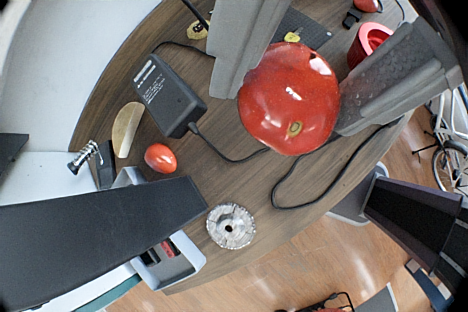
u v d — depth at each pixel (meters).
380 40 0.146
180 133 0.296
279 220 0.265
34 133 0.263
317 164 0.245
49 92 0.242
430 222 0.201
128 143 0.363
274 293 1.117
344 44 0.214
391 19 0.151
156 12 0.283
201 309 1.365
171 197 0.232
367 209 0.664
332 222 0.991
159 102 0.277
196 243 0.318
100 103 0.393
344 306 0.853
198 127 0.312
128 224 0.146
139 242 0.144
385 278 0.753
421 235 0.222
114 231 0.127
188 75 0.319
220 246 0.301
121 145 0.347
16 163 0.204
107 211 0.133
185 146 0.321
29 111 0.211
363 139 0.216
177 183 0.266
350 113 0.066
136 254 0.133
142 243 0.146
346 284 0.905
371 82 0.051
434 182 0.614
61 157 0.385
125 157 0.372
